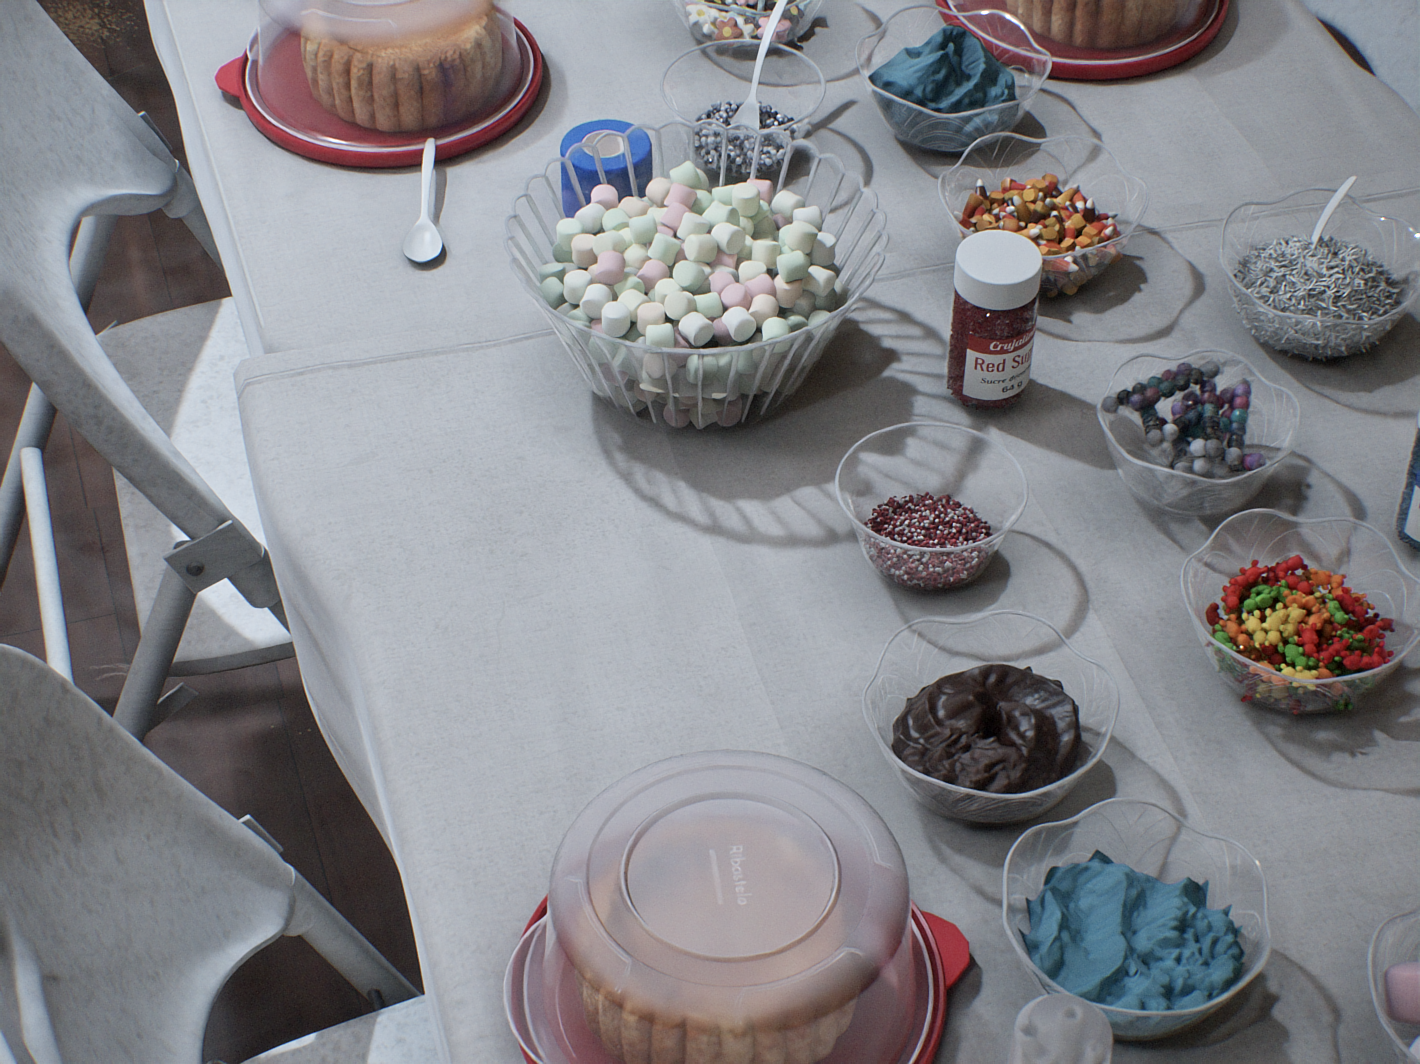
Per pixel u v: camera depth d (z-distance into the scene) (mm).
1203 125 1820
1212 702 1439
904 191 1766
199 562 1782
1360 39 2099
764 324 1528
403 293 1688
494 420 1597
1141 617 1485
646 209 1607
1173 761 1409
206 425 2082
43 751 1416
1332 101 1841
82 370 1670
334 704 1586
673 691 1444
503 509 1545
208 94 1843
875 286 1690
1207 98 1843
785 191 1615
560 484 1559
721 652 1465
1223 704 1438
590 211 1599
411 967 2242
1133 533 1533
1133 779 1400
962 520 1508
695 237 1559
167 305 2869
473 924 1330
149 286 2893
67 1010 1316
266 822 2354
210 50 1882
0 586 2345
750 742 1417
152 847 1493
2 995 1223
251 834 1580
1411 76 2053
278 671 2485
